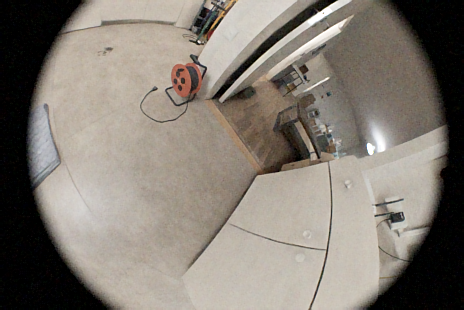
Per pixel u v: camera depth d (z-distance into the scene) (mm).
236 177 809
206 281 213
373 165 339
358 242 107
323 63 2644
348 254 102
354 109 3210
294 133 1609
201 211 553
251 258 267
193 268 292
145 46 558
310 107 5052
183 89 579
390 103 832
